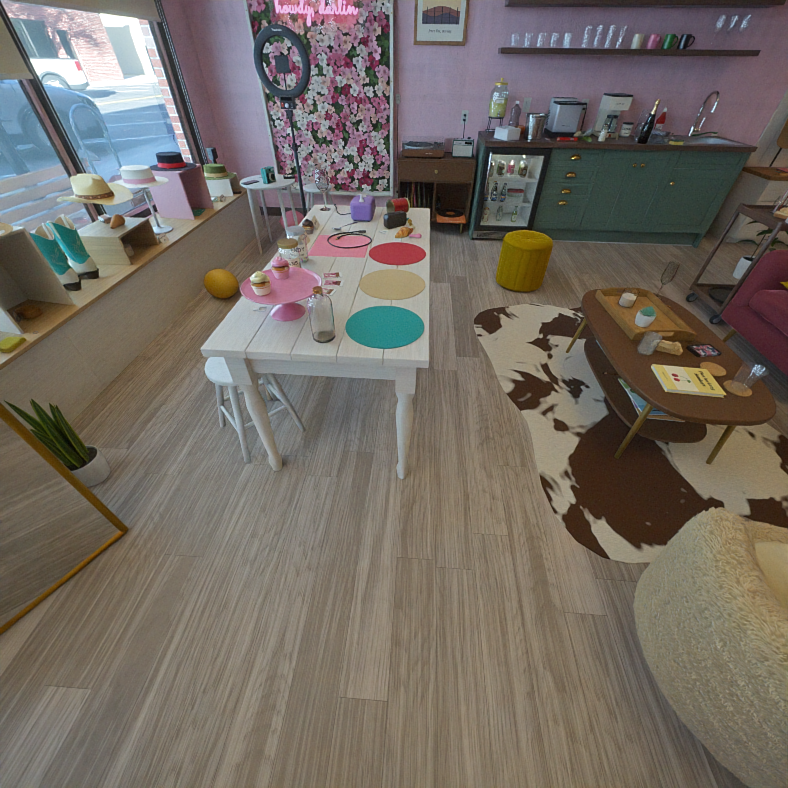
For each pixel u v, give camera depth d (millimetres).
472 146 3624
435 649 1219
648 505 1620
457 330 2657
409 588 1357
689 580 929
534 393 2155
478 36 3344
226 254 3402
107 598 1321
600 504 1620
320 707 1107
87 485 1643
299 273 1370
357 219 2120
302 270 1384
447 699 1125
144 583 1359
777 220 2372
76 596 1325
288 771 1009
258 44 2292
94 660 1187
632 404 1884
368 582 1371
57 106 6353
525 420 2000
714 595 847
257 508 1589
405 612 1299
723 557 866
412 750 1042
